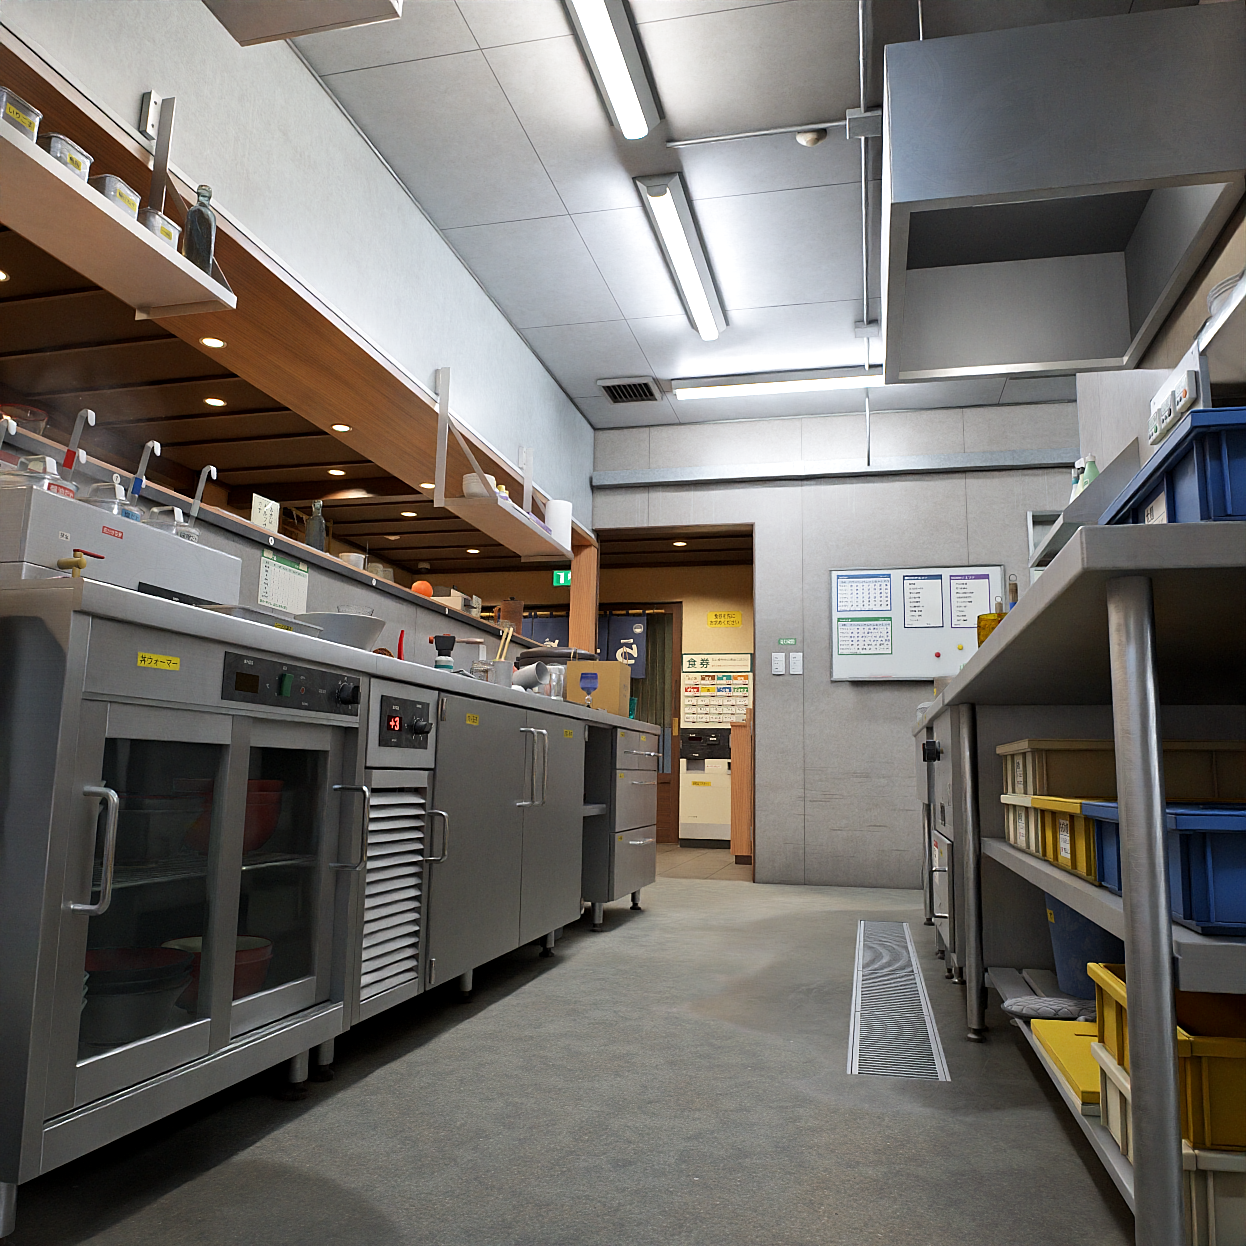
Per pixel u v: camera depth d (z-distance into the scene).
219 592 1.900
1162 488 1.016
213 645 1.444
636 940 3.524
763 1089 1.857
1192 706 2.285
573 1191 1.381
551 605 9.092
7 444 1.905
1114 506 1.156
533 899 2.788
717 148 3.362
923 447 5.667
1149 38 2.371
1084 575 0.871
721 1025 2.336
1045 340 3.488
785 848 5.498
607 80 2.930
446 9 2.755
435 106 3.170
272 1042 1.564
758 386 5.285
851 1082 1.907
